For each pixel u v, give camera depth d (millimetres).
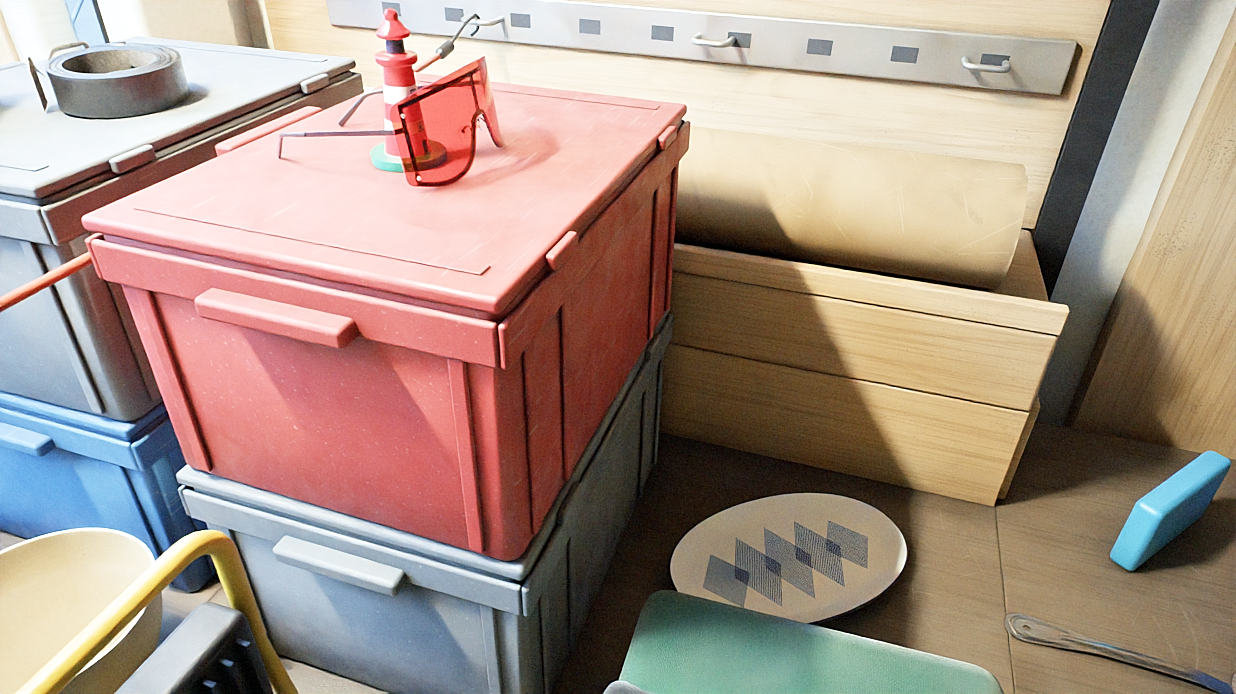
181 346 557
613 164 615
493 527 543
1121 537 843
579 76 1094
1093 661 758
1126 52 864
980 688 583
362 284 462
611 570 841
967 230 808
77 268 567
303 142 645
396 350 487
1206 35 875
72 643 438
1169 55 896
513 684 640
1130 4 839
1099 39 901
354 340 495
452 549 572
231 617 540
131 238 511
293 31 1199
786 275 860
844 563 844
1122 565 850
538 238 501
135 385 676
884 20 938
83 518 792
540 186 575
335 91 854
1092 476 979
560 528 614
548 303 497
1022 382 837
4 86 765
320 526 612
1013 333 813
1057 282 1065
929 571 847
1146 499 818
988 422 875
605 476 747
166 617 781
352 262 469
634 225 670
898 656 605
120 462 703
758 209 867
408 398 505
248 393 559
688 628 623
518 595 567
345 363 508
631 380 776
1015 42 899
